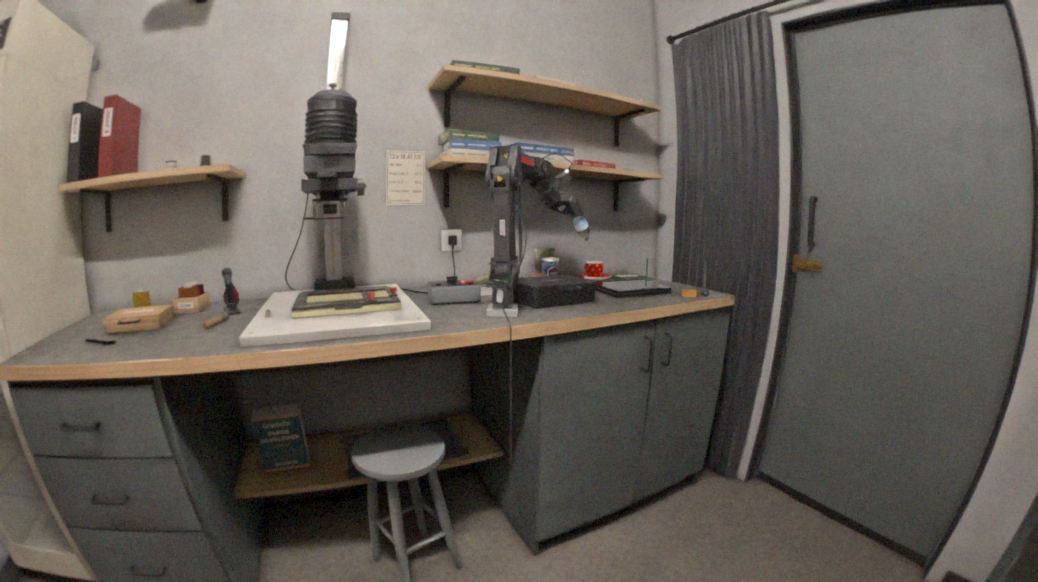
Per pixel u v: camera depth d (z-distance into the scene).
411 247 1.503
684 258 1.796
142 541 0.632
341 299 1.097
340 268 1.295
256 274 1.257
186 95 1.018
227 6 1.005
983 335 0.717
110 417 0.594
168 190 1.055
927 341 0.913
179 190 1.075
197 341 0.775
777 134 1.348
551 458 1.162
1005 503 0.506
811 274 1.348
